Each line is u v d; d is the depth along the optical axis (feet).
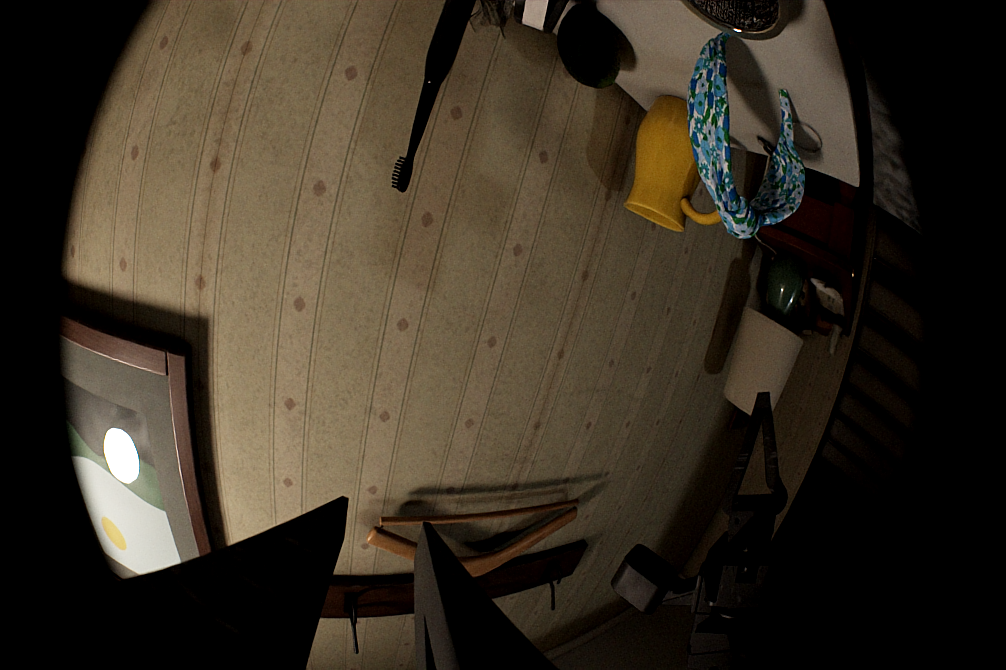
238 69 0.813
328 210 1.145
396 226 1.282
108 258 0.689
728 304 2.680
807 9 0.368
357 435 1.461
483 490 1.916
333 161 1.099
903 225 2.237
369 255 1.267
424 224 1.329
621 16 0.929
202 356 1.035
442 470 1.737
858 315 3.088
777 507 0.564
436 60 0.861
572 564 2.630
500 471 1.928
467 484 1.846
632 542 3.252
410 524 1.610
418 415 1.574
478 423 1.746
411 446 1.607
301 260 1.149
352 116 1.078
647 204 1.358
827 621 3.545
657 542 3.703
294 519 0.168
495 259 1.515
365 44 1.006
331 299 1.246
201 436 1.098
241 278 1.051
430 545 0.205
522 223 1.521
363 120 1.101
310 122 1.015
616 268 1.863
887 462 3.925
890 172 0.563
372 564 1.729
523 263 1.585
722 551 0.722
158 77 0.623
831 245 1.718
